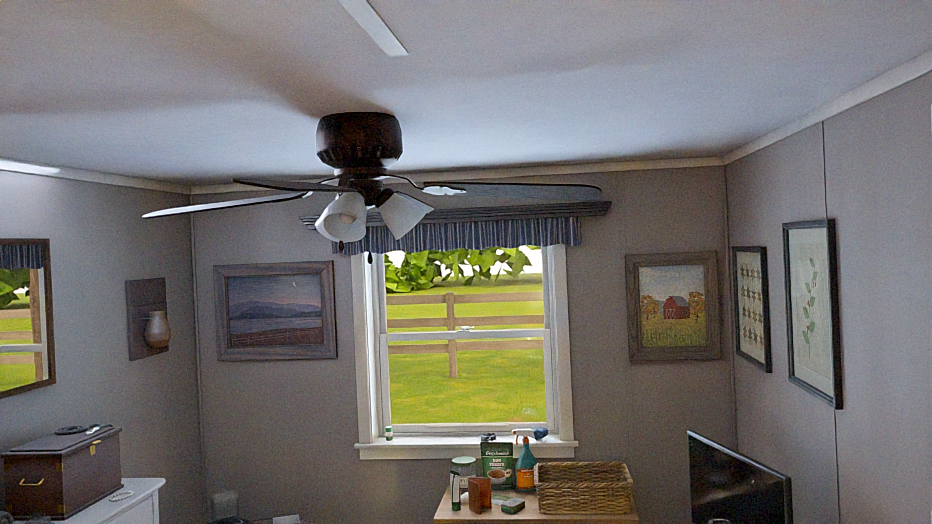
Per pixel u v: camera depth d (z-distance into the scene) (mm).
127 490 2543
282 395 3597
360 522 3557
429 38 1250
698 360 3356
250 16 1094
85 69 1357
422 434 3632
